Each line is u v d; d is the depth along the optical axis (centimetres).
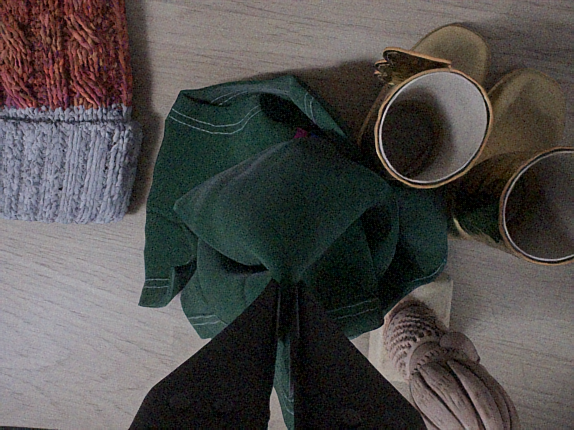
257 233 14.5
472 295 27.3
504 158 18.7
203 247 19.5
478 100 16.4
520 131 22.4
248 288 15.8
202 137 27.6
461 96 17.6
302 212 15.2
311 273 20.0
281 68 27.2
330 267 21.1
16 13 25.4
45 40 25.8
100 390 30.9
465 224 20.7
